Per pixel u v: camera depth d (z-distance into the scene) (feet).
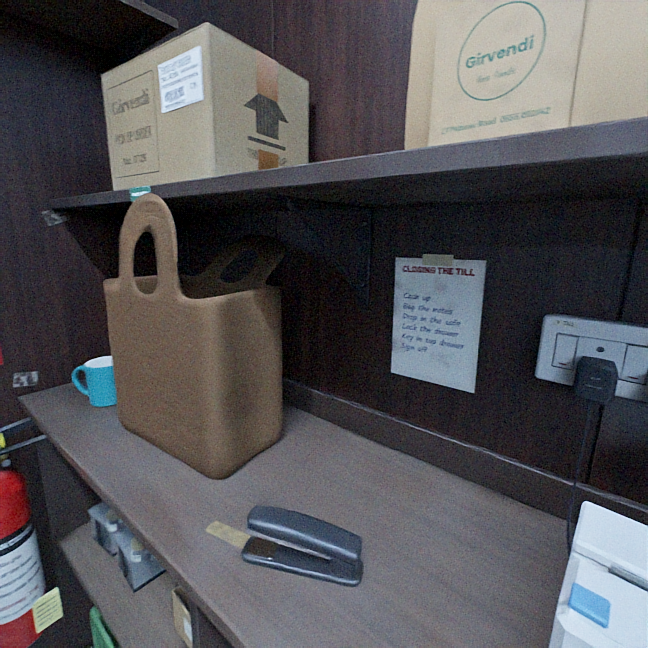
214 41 1.557
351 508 1.704
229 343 1.767
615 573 1.056
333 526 1.395
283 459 2.065
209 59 1.553
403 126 1.884
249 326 1.896
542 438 1.705
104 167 3.041
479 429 1.888
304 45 2.185
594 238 1.465
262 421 2.084
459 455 1.923
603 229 1.443
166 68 1.716
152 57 1.770
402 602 1.271
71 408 2.615
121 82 1.959
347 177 1.091
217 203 1.970
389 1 1.827
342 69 2.052
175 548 1.473
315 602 1.266
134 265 3.353
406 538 1.541
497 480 1.817
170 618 2.477
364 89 1.988
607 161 0.736
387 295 2.102
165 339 1.896
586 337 1.427
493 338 1.772
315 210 2.333
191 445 1.910
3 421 2.751
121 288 2.037
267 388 2.076
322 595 1.291
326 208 2.193
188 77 1.638
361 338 2.266
